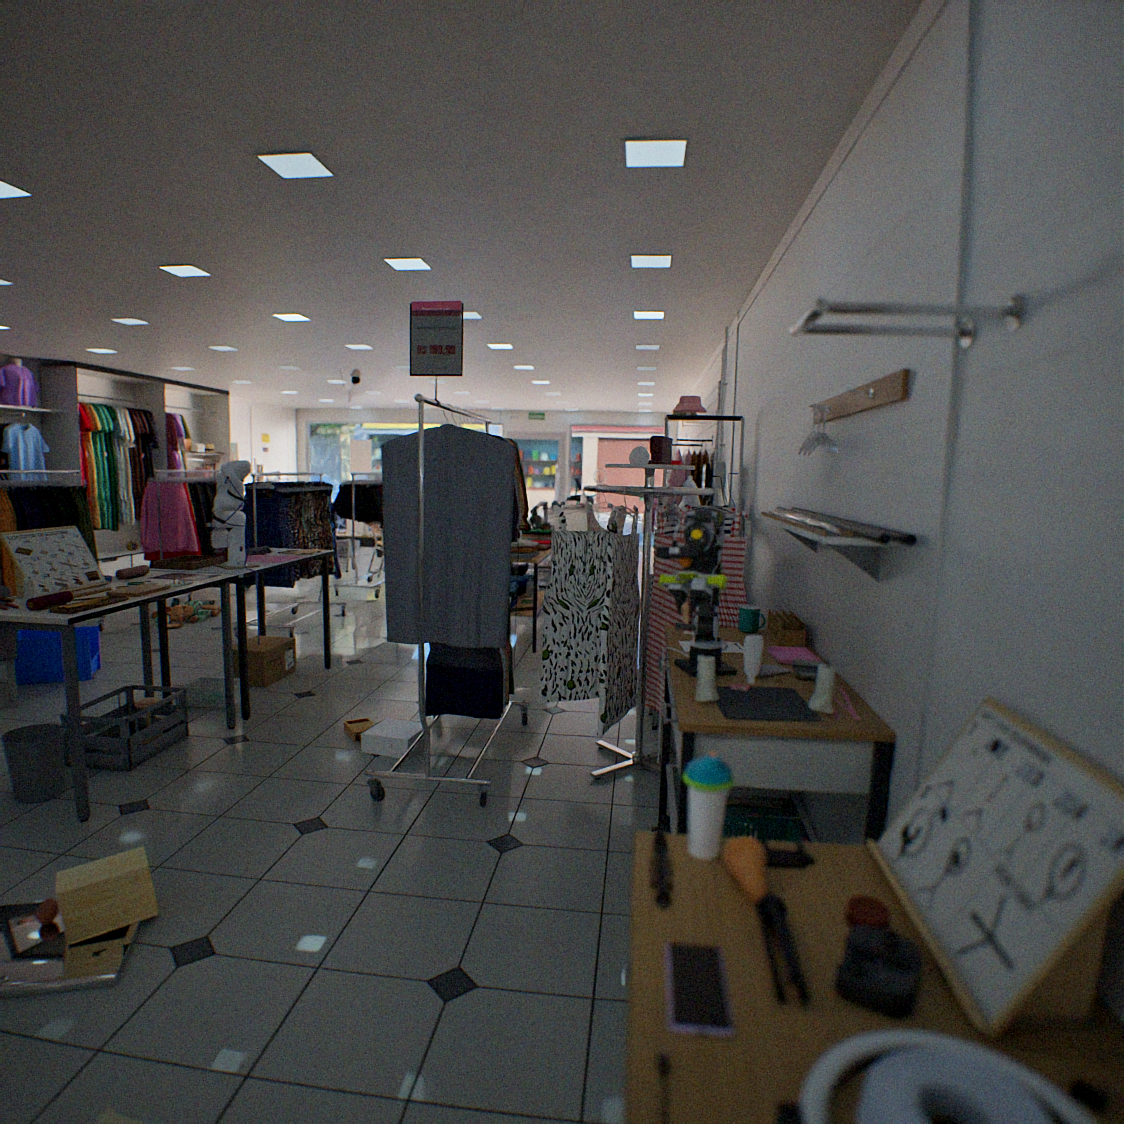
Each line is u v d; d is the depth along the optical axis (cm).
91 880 208.0
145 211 300.0
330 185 273.3
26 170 253.4
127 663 507.2
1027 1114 62.2
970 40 129.2
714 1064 75.7
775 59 181.1
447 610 327.0
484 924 225.5
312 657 539.8
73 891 204.1
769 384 349.9
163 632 400.5
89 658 462.8
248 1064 166.3
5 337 600.9
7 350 671.5
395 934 218.9
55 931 210.6
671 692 229.1
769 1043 78.7
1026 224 111.1
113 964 198.0
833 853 120.7
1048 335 104.7
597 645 340.1
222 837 272.9
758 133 223.1
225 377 885.5
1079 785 87.3
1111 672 87.9
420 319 294.2
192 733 378.9
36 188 271.1
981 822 100.2
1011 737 104.6
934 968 91.2
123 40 174.0
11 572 504.9
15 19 162.6
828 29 166.9
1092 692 91.6
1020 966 79.8
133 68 187.4
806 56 178.9
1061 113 100.5
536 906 235.9
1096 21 91.1
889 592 171.8
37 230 321.8
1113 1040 77.6
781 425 316.2
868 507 190.4
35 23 164.8
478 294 446.8
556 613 332.9
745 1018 82.6
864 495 194.2
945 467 139.7
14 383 695.1
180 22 167.3
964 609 131.0
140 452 865.7
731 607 324.3
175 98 204.6
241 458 1168.2
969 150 131.8
